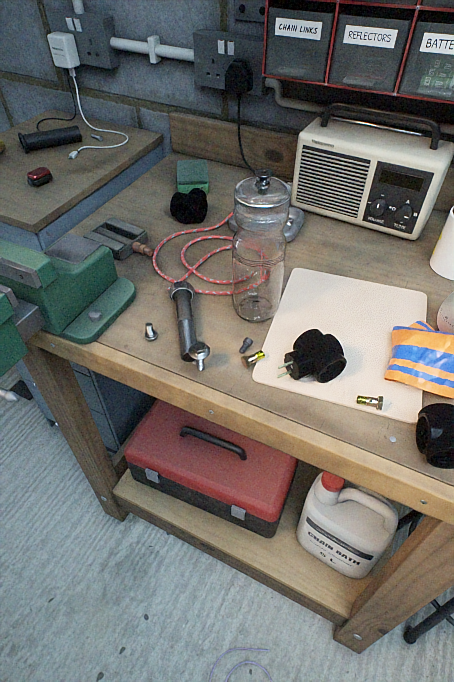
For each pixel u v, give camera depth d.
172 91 0.969
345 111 0.819
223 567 1.256
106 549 1.291
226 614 1.180
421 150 0.708
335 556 1.002
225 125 0.941
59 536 1.317
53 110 1.136
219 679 1.089
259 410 0.548
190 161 0.941
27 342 0.754
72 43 0.947
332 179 0.781
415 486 0.482
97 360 0.625
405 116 0.699
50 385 0.843
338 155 0.748
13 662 1.116
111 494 1.200
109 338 0.633
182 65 0.921
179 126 0.992
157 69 0.951
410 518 1.204
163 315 0.665
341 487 0.906
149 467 1.091
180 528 1.138
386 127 0.758
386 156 0.712
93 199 0.904
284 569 1.061
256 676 1.093
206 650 1.128
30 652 1.129
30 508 1.375
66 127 0.983
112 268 0.675
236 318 0.660
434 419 0.485
